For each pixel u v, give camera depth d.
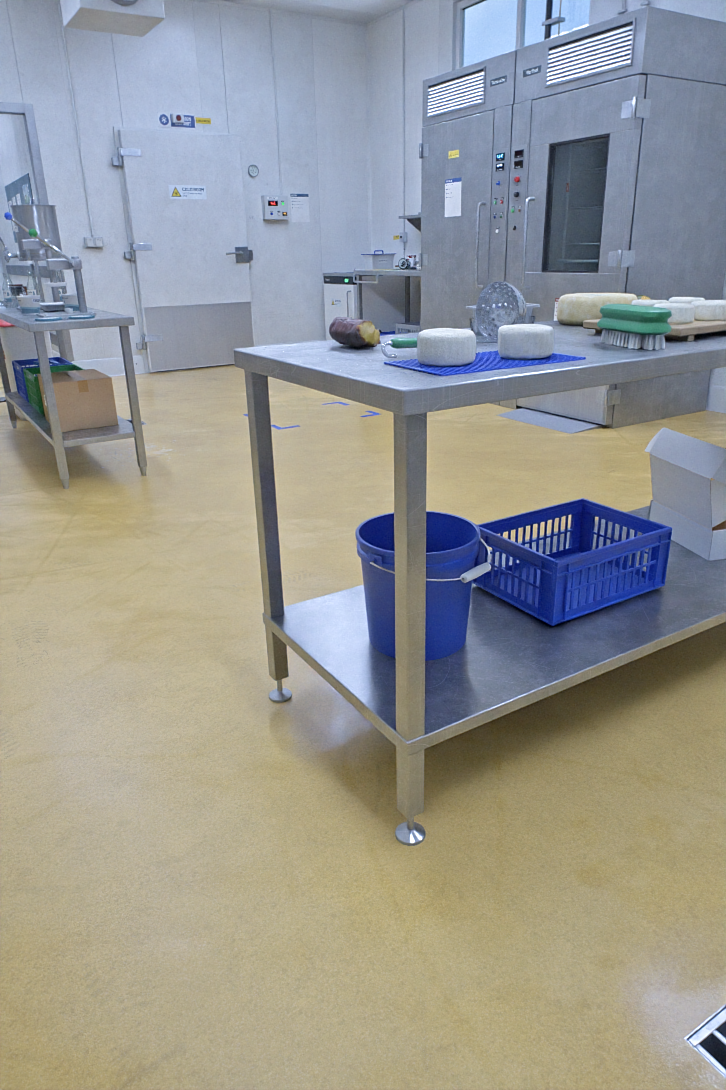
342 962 1.206
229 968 1.200
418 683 1.321
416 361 1.345
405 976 1.180
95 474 3.945
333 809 1.537
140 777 1.644
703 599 1.869
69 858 1.426
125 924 1.283
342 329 1.583
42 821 1.522
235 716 1.853
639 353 1.413
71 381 3.764
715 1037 1.084
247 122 7.151
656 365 1.379
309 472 3.896
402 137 7.378
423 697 1.339
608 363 1.311
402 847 1.435
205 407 5.614
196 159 6.910
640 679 1.973
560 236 4.961
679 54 4.045
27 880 1.378
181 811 1.541
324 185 7.744
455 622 1.609
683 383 4.915
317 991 1.159
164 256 7.019
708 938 1.233
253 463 1.699
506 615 1.810
